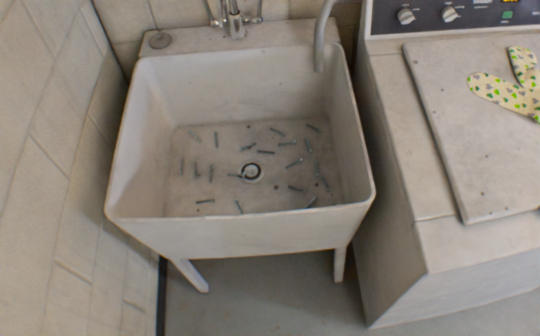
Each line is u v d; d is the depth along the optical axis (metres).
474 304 1.228
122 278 1.014
